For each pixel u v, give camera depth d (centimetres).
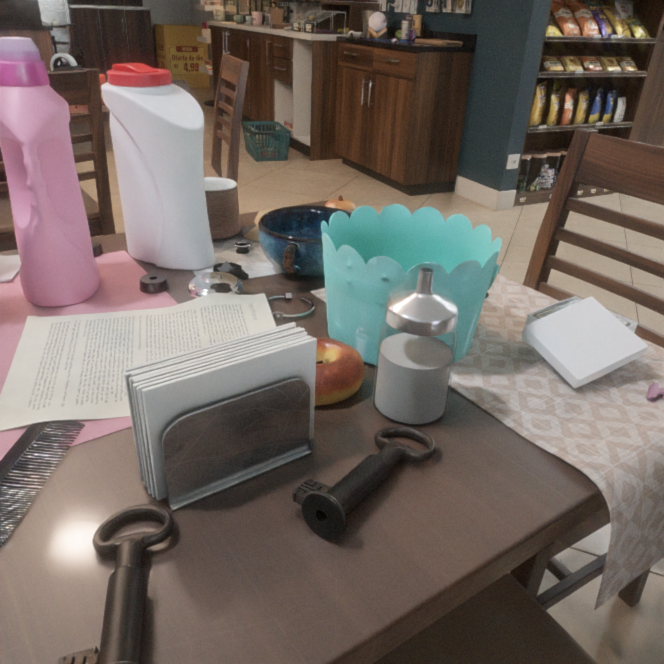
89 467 47.8
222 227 93.2
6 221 184.0
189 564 40.0
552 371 63.1
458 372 62.3
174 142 74.9
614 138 106.9
